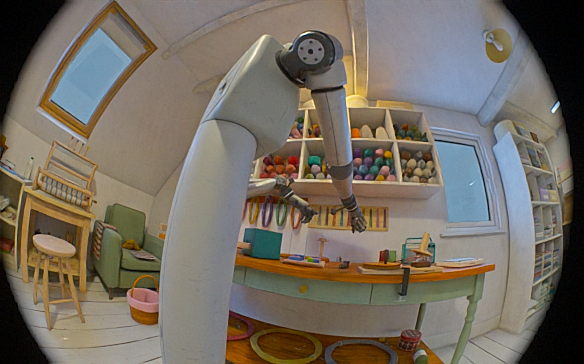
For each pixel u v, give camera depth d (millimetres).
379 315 892
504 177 700
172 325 199
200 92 1572
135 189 1682
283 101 350
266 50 321
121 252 1004
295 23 863
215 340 226
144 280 1090
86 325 320
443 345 563
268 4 670
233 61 1247
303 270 562
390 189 1000
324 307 1037
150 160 1647
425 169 911
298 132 1310
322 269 615
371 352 612
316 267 659
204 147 298
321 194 1299
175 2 578
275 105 341
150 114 1326
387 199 1152
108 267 774
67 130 658
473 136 1009
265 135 363
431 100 1169
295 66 330
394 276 458
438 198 1007
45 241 255
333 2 645
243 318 1001
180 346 186
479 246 738
